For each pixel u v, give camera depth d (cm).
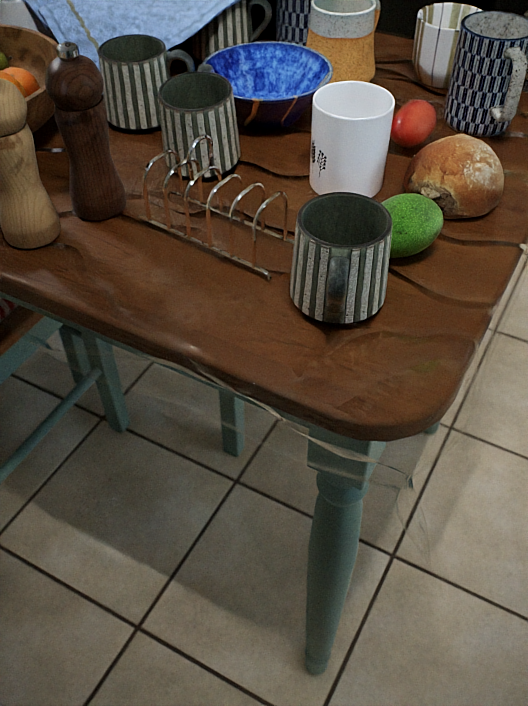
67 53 60.4
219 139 72.8
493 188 68.6
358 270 55.6
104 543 128.5
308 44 88.1
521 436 144.8
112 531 130.1
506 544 127.9
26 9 88.7
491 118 80.2
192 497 135.1
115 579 123.6
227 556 126.6
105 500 134.7
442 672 112.4
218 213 71.1
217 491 136.0
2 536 129.6
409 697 109.8
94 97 62.7
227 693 110.4
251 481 137.5
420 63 89.6
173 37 88.3
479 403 150.9
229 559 126.1
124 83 78.6
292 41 97.1
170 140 73.4
